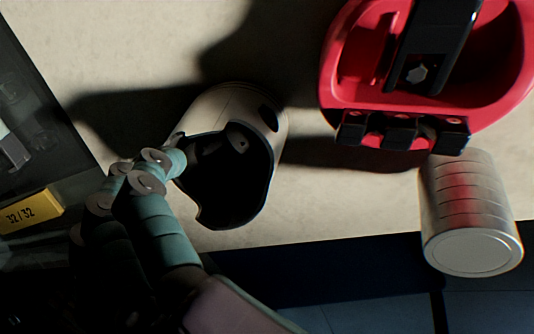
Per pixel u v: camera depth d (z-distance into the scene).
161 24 0.249
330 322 1.470
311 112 0.234
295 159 0.257
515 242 0.152
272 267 0.902
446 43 0.151
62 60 0.307
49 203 0.425
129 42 0.268
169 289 0.092
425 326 1.266
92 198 0.142
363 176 0.241
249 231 0.315
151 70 0.272
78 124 0.341
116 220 0.133
